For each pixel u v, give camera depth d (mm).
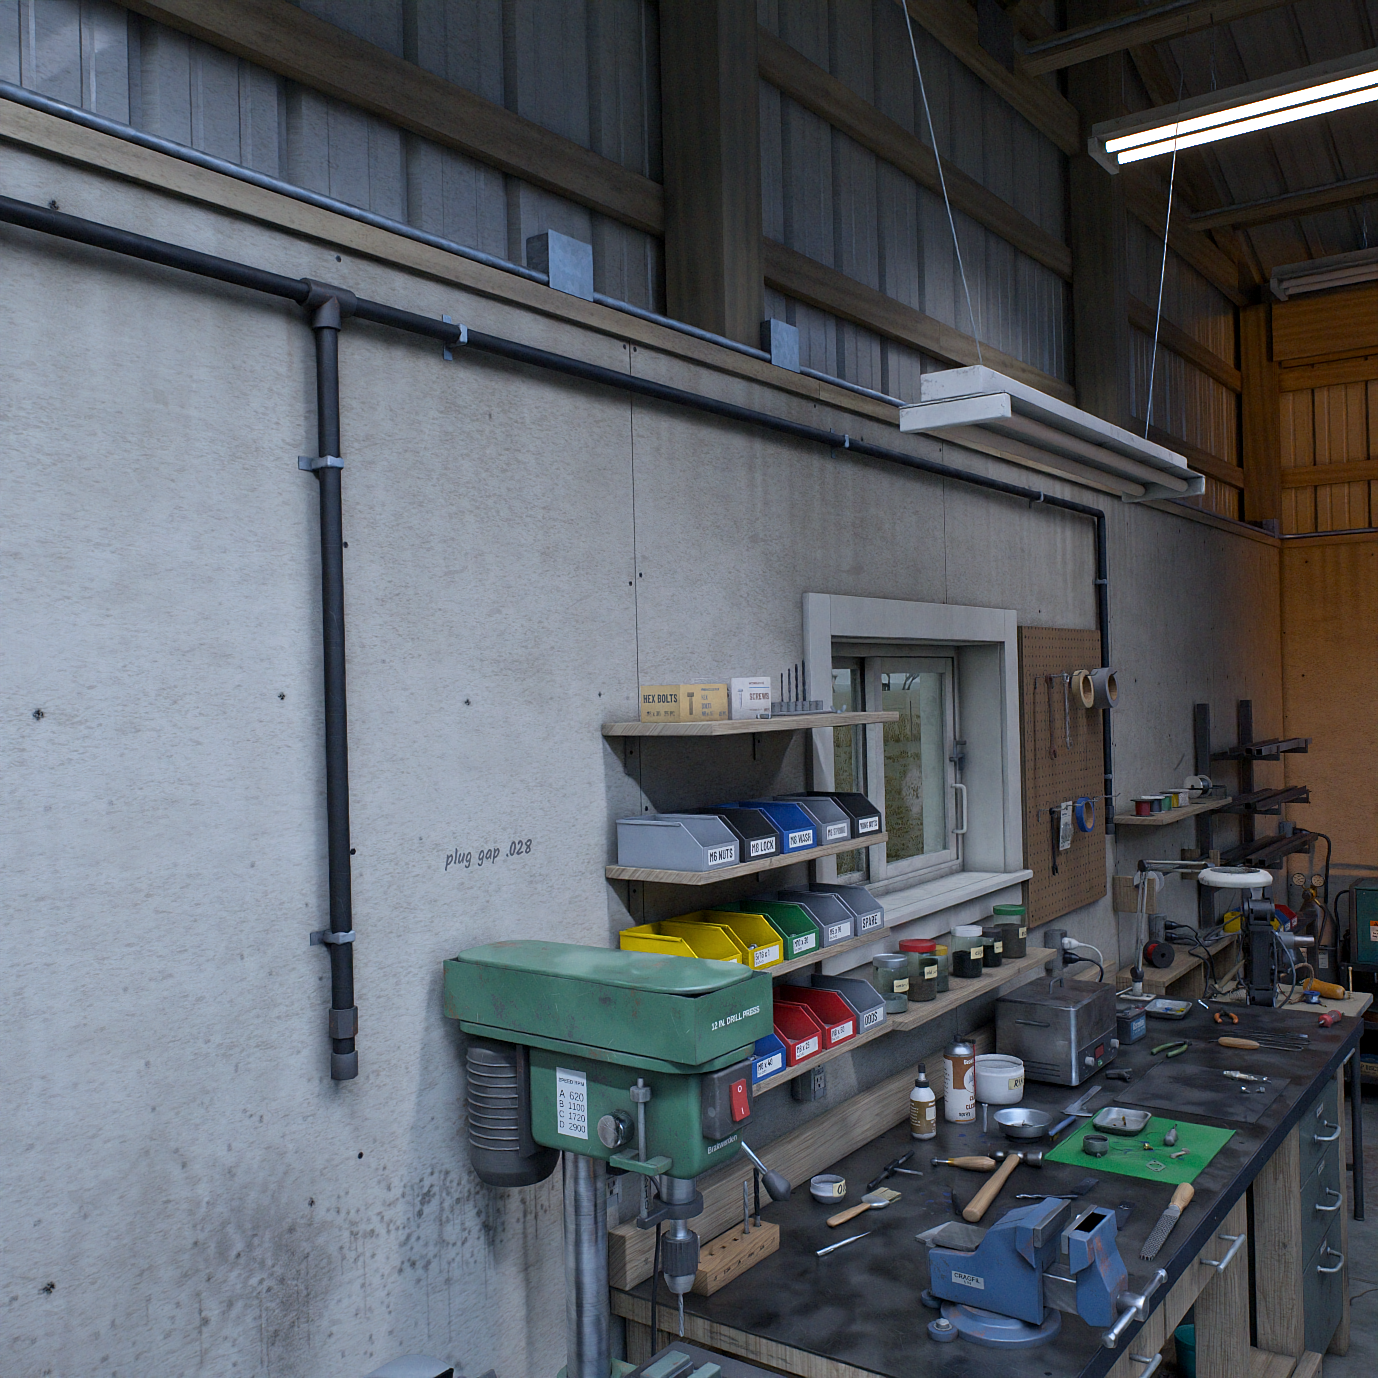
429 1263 1812
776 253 2892
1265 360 6214
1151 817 4085
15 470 1372
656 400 2273
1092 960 3624
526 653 1995
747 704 2208
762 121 2926
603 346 2160
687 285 2526
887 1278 2117
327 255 1706
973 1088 2860
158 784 1497
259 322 1620
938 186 3586
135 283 1487
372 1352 1728
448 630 1866
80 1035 1416
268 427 1627
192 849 1530
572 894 2069
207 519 1555
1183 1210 2357
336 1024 1658
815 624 2662
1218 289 6119
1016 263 4139
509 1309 1936
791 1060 2229
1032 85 4054
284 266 1652
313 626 1676
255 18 1805
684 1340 2064
